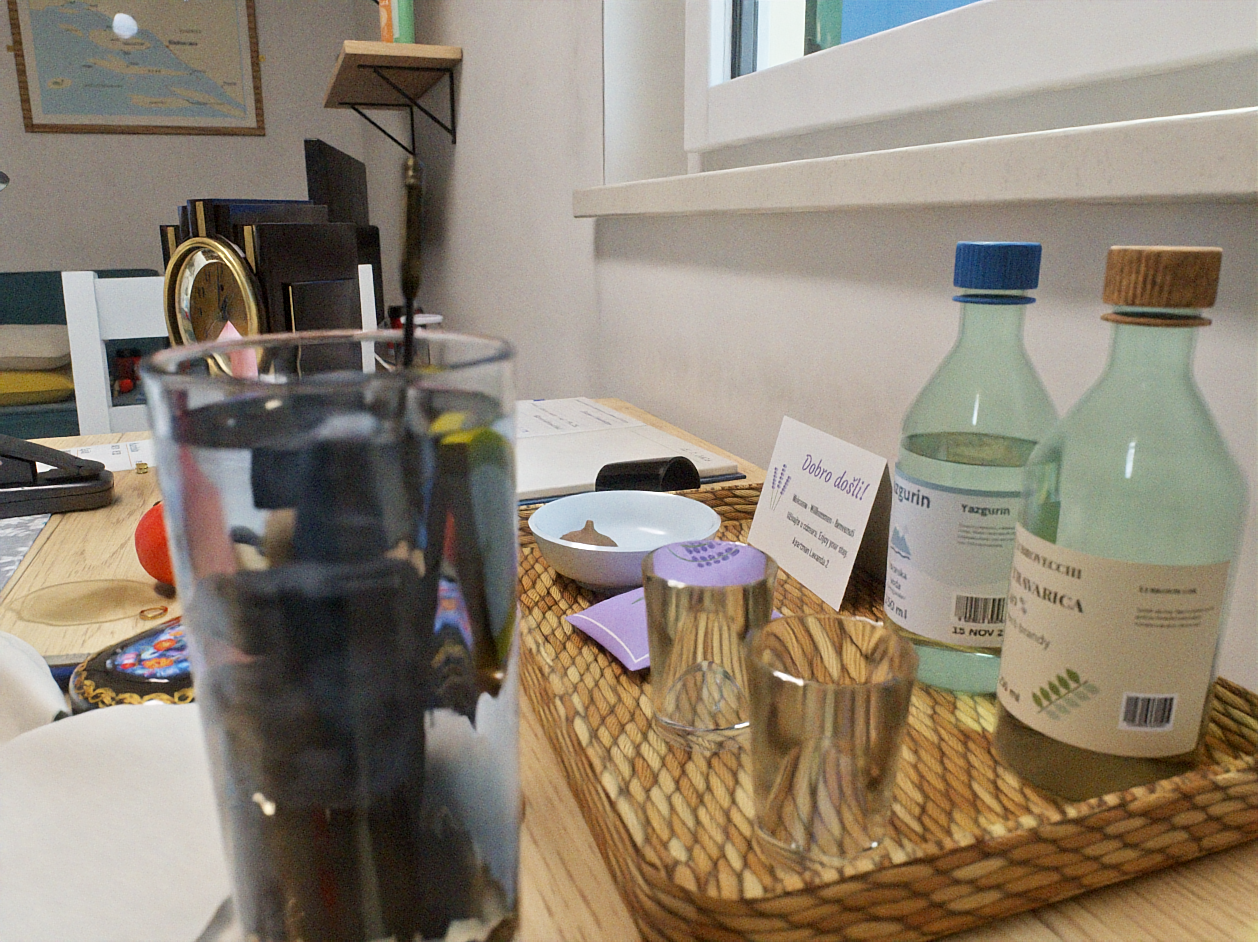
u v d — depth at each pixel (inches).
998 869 9.06
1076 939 9.15
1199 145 13.19
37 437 107.63
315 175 68.73
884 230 22.19
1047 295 17.62
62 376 110.43
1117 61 19.06
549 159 47.82
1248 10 16.33
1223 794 9.98
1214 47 17.02
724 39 36.71
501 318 61.63
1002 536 12.68
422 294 94.52
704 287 31.89
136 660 12.62
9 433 106.46
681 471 22.62
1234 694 11.76
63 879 9.12
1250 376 13.96
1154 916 9.44
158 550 17.31
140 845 9.53
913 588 13.49
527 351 55.88
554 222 48.03
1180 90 18.69
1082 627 10.26
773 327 27.68
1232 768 10.02
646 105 40.14
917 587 13.42
